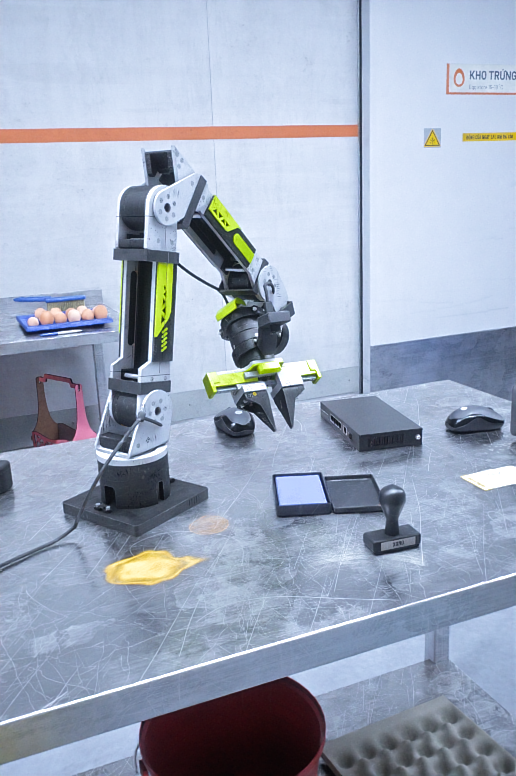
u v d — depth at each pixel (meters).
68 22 3.009
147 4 3.110
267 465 1.146
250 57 3.327
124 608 0.771
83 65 3.067
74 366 3.336
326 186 3.613
